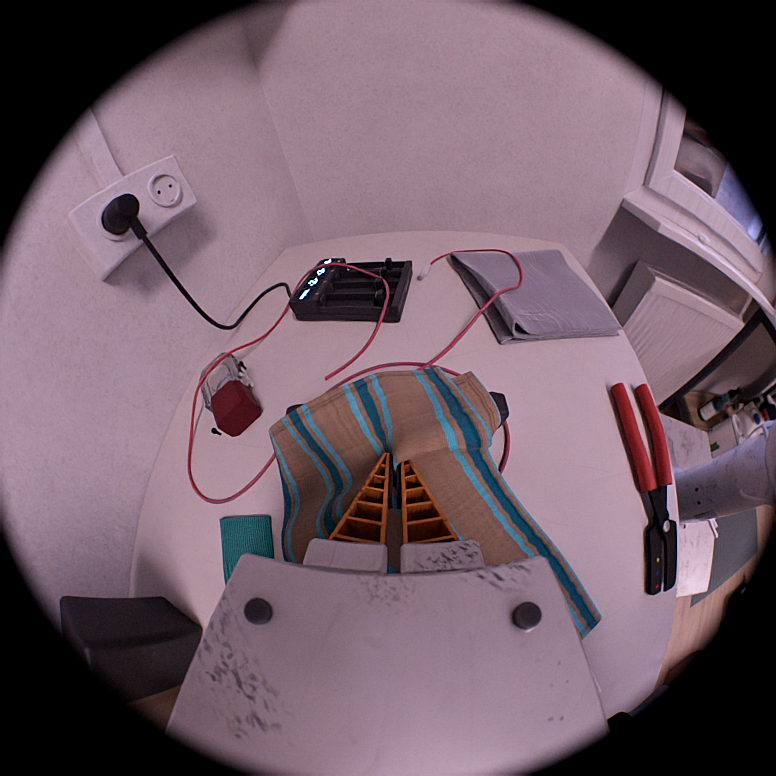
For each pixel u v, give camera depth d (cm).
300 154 33.9
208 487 17.6
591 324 19.6
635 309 38.8
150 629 5.8
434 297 26.4
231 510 16.3
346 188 41.7
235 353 26.8
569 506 12.9
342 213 47.6
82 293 9.3
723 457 9.5
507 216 41.2
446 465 12.9
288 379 22.9
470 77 16.2
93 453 11.7
